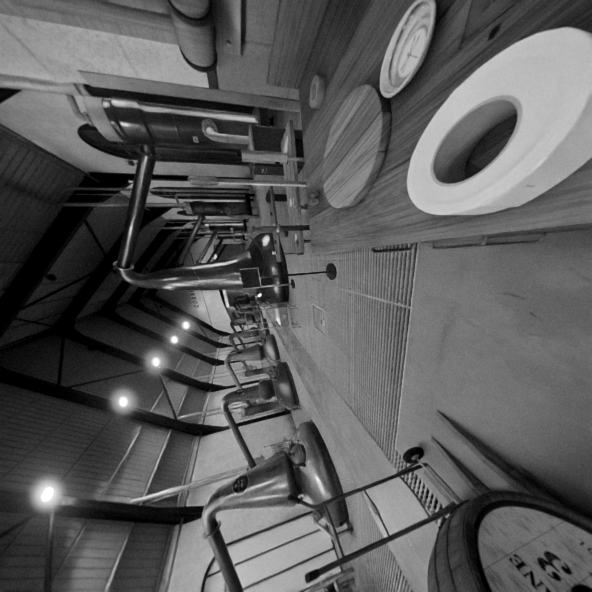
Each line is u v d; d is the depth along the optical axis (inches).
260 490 193.03
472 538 27.29
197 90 25.62
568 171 6.80
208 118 123.96
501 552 26.47
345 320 105.05
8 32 18.34
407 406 70.68
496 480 46.14
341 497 58.83
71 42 19.45
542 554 26.09
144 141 126.57
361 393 105.17
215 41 19.53
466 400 49.17
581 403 31.17
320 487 180.54
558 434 34.43
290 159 28.81
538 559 25.70
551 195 7.51
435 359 55.41
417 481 74.02
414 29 10.56
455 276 45.64
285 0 16.56
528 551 26.41
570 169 6.74
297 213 87.43
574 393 31.67
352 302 94.41
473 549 26.22
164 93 25.76
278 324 218.12
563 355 31.97
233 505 189.63
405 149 12.90
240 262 230.86
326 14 17.54
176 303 917.19
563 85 5.53
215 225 503.54
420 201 10.32
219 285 239.08
